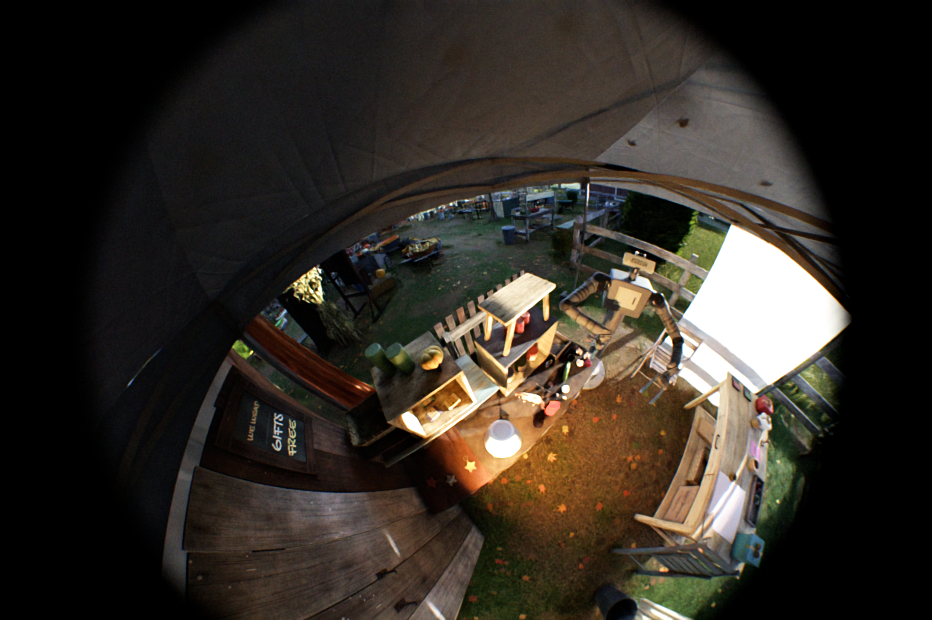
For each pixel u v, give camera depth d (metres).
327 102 0.101
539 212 4.202
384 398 0.614
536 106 0.262
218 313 0.292
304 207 0.366
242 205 0.159
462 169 0.614
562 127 0.391
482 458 0.908
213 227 0.121
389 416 0.555
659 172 0.506
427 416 0.844
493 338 1.016
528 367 1.263
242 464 0.147
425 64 0.096
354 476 0.514
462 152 0.520
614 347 1.771
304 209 0.377
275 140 0.102
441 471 0.893
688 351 0.942
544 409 1.020
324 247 0.530
